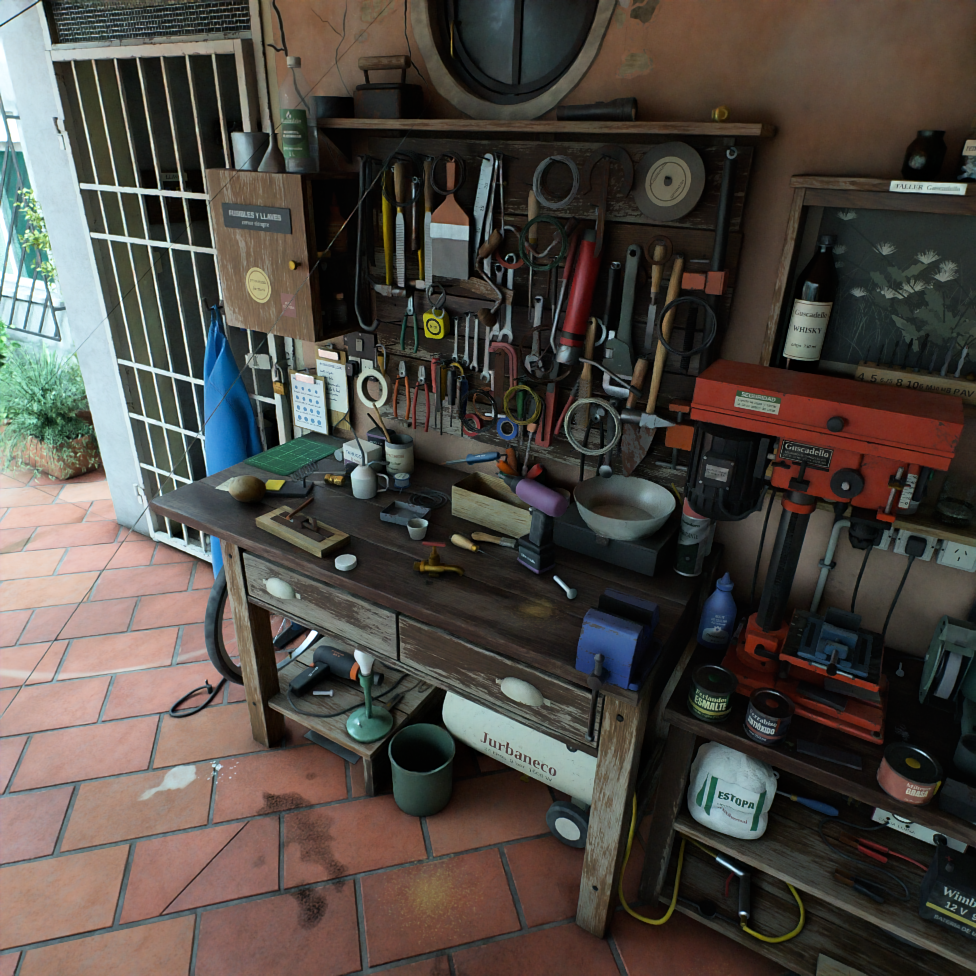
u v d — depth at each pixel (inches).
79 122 93.88
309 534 64.78
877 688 50.66
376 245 75.14
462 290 70.25
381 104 63.63
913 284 51.44
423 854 69.55
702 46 53.01
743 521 65.49
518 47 61.50
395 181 66.30
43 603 104.95
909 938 52.19
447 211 64.94
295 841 70.45
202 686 88.77
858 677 51.34
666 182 55.31
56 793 74.82
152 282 108.81
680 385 62.38
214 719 84.93
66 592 107.62
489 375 70.83
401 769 70.64
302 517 66.05
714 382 48.92
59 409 139.08
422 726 76.27
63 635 98.36
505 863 69.06
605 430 68.19
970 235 48.68
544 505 57.94
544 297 65.95
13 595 106.54
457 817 73.48
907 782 46.62
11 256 175.80
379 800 75.12
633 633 45.96
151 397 113.60
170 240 89.95
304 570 62.71
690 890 64.85
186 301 119.25
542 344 67.92
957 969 59.18
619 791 54.43
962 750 49.43
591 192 60.03
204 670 92.71
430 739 76.99
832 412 45.69
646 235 59.06
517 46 61.51
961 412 44.12
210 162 116.70
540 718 56.26
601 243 58.35
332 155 73.72
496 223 65.66
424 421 79.18
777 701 51.92
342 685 81.20
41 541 120.78
